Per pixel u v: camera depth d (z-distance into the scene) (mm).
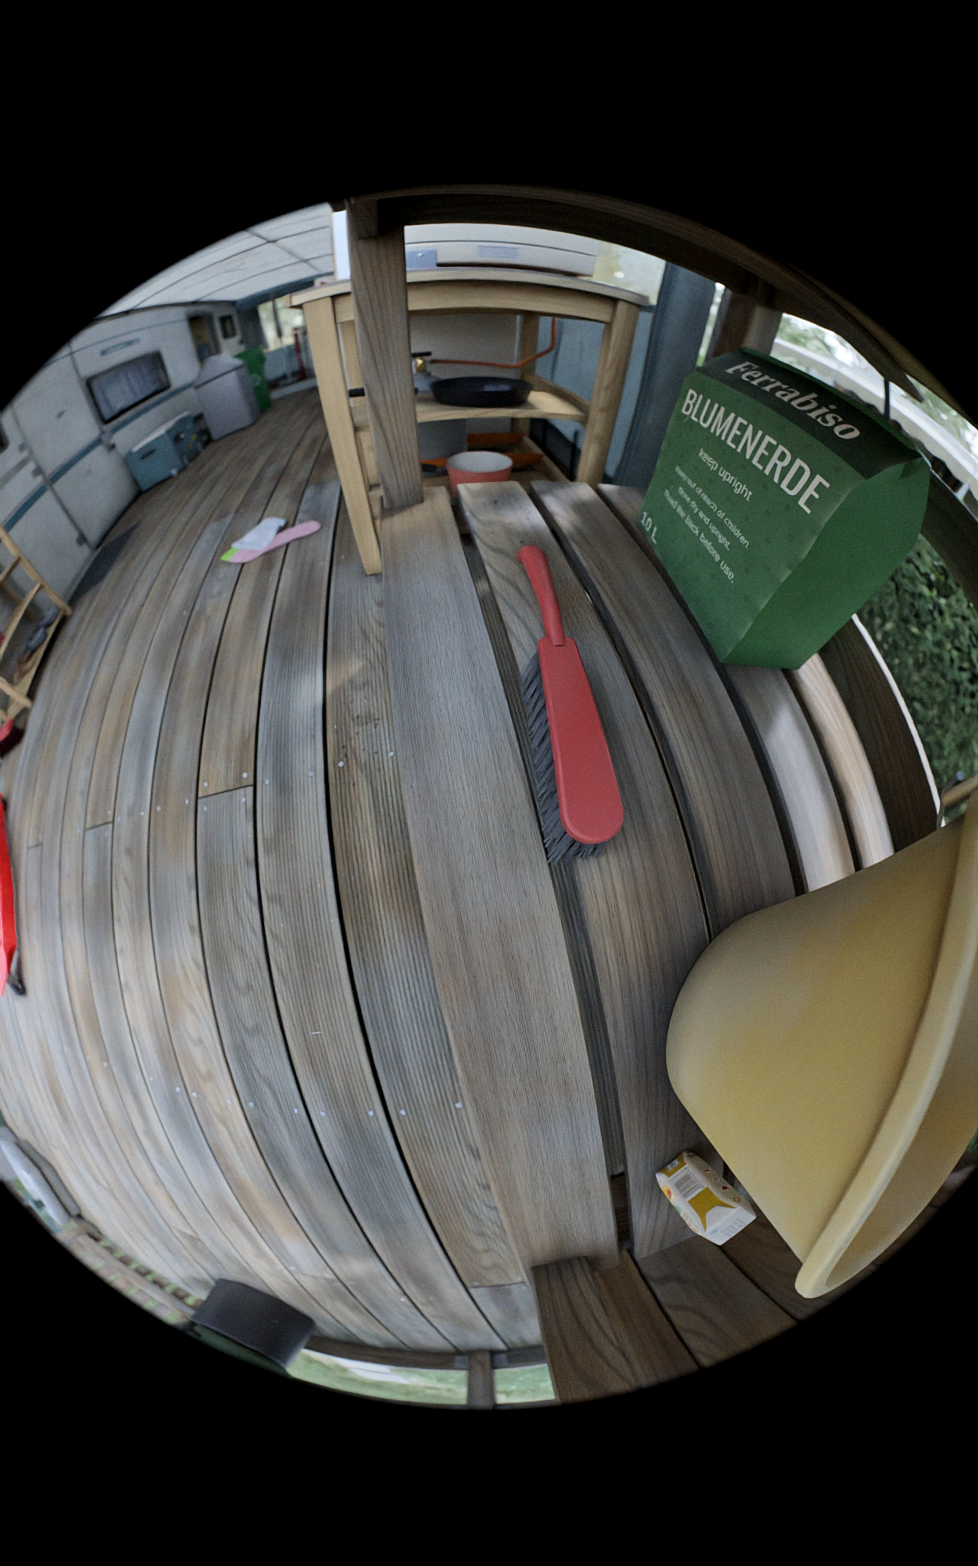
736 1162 92
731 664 330
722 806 282
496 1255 331
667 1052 215
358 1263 297
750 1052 119
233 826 592
